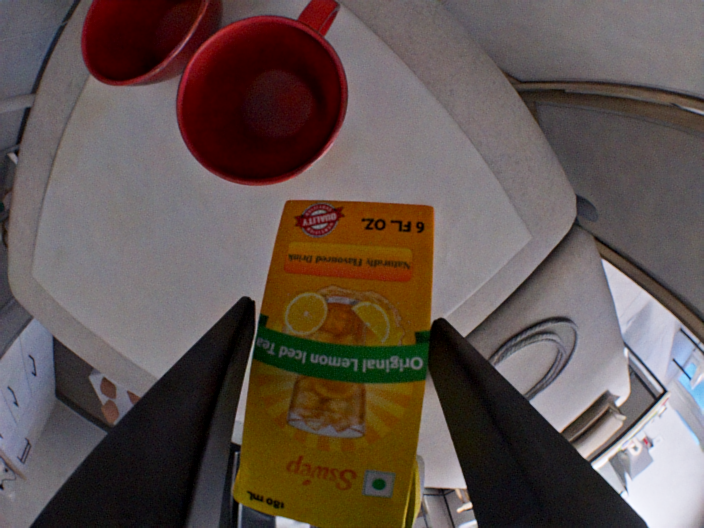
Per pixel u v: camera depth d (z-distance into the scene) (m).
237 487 0.069
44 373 0.933
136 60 0.149
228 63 0.159
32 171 0.189
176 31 0.160
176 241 0.263
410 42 0.209
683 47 0.119
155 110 0.202
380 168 0.259
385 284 0.084
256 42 0.151
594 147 0.544
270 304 0.087
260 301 0.307
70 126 0.183
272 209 0.264
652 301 1.661
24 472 0.579
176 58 0.122
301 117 0.213
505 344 0.394
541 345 0.419
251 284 0.297
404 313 0.081
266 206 0.261
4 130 0.444
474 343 0.401
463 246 0.308
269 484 0.067
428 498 2.358
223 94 0.179
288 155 0.202
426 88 0.228
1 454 0.349
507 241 0.312
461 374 0.074
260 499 0.065
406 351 0.077
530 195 0.290
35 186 0.198
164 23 0.153
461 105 0.238
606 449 1.213
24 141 0.170
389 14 0.195
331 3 0.127
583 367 0.497
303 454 0.070
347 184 0.262
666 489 0.774
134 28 0.134
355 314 0.082
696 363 3.182
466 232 0.300
